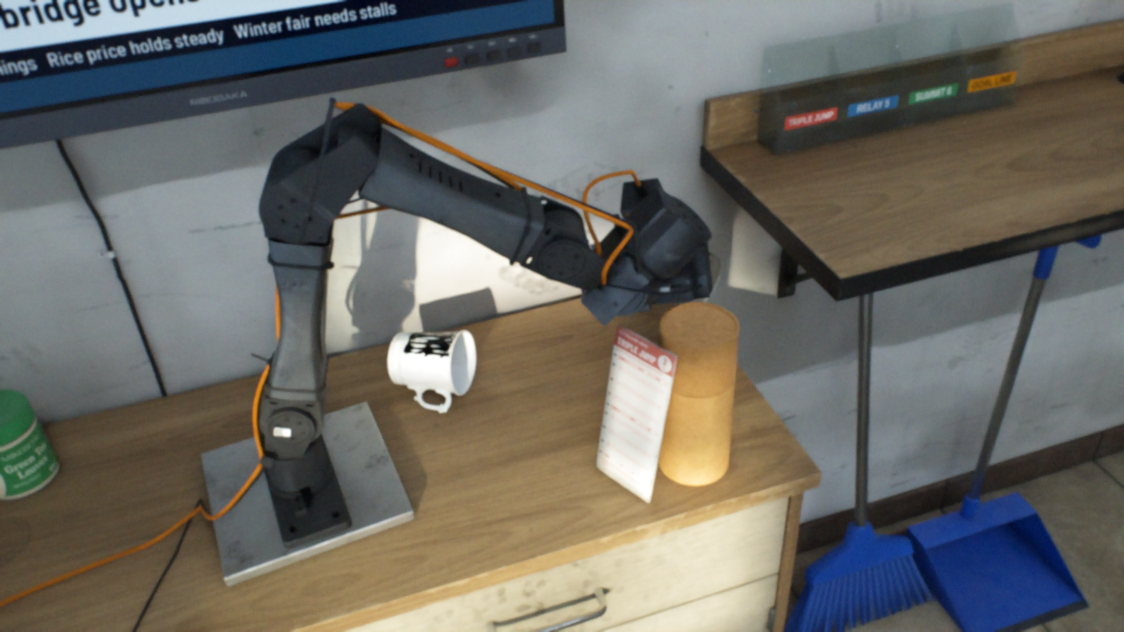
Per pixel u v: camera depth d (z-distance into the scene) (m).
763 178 1.232
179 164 1.097
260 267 1.204
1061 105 1.361
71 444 1.182
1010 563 1.905
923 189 1.189
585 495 1.071
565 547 1.012
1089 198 1.152
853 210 1.157
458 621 1.044
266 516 1.050
